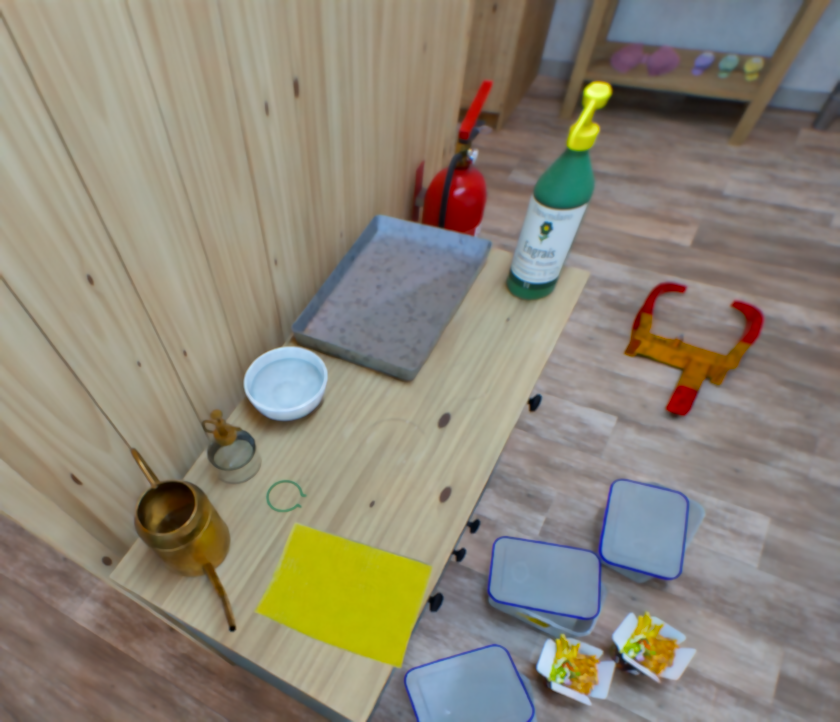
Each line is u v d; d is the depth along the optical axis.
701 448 1.623
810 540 1.459
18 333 0.488
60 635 1.615
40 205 0.455
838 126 2.194
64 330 0.531
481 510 1.624
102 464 0.667
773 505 1.516
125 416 0.665
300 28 0.640
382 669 0.624
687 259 1.973
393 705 1.405
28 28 0.390
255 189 0.697
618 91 2.494
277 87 0.649
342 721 0.971
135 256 0.569
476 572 1.538
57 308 0.513
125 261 0.560
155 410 0.713
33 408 0.539
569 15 2.401
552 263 0.785
